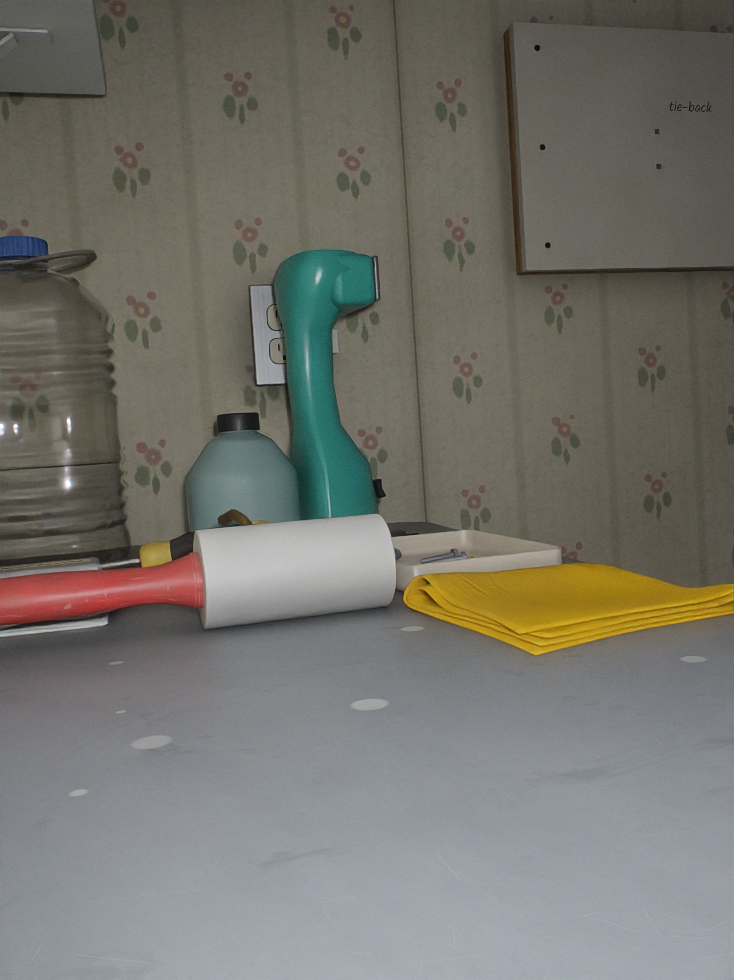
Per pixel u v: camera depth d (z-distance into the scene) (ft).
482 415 3.641
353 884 0.601
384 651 1.255
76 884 0.626
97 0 3.224
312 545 1.485
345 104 3.457
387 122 3.500
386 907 0.568
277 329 3.272
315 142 3.435
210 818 0.724
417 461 3.581
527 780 0.760
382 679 1.109
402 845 0.654
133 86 3.265
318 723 0.952
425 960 0.508
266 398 3.425
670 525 3.870
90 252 3.250
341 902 0.578
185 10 3.300
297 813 0.723
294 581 1.463
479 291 3.619
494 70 3.599
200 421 3.368
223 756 0.868
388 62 3.492
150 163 3.289
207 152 3.338
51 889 0.621
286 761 0.843
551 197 3.567
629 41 3.625
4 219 3.175
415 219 3.542
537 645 1.213
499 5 3.595
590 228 3.613
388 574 1.514
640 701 0.955
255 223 3.390
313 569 1.473
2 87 2.639
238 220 3.375
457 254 3.590
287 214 3.419
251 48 3.363
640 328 3.800
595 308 3.746
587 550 3.778
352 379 3.504
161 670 1.230
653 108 3.662
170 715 1.016
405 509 3.576
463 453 3.627
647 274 3.799
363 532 1.523
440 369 3.590
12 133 3.171
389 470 3.554
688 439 3.876
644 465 3.829
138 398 3.310
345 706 1.006
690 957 0.495
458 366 3.609
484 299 3.625
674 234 3.706
